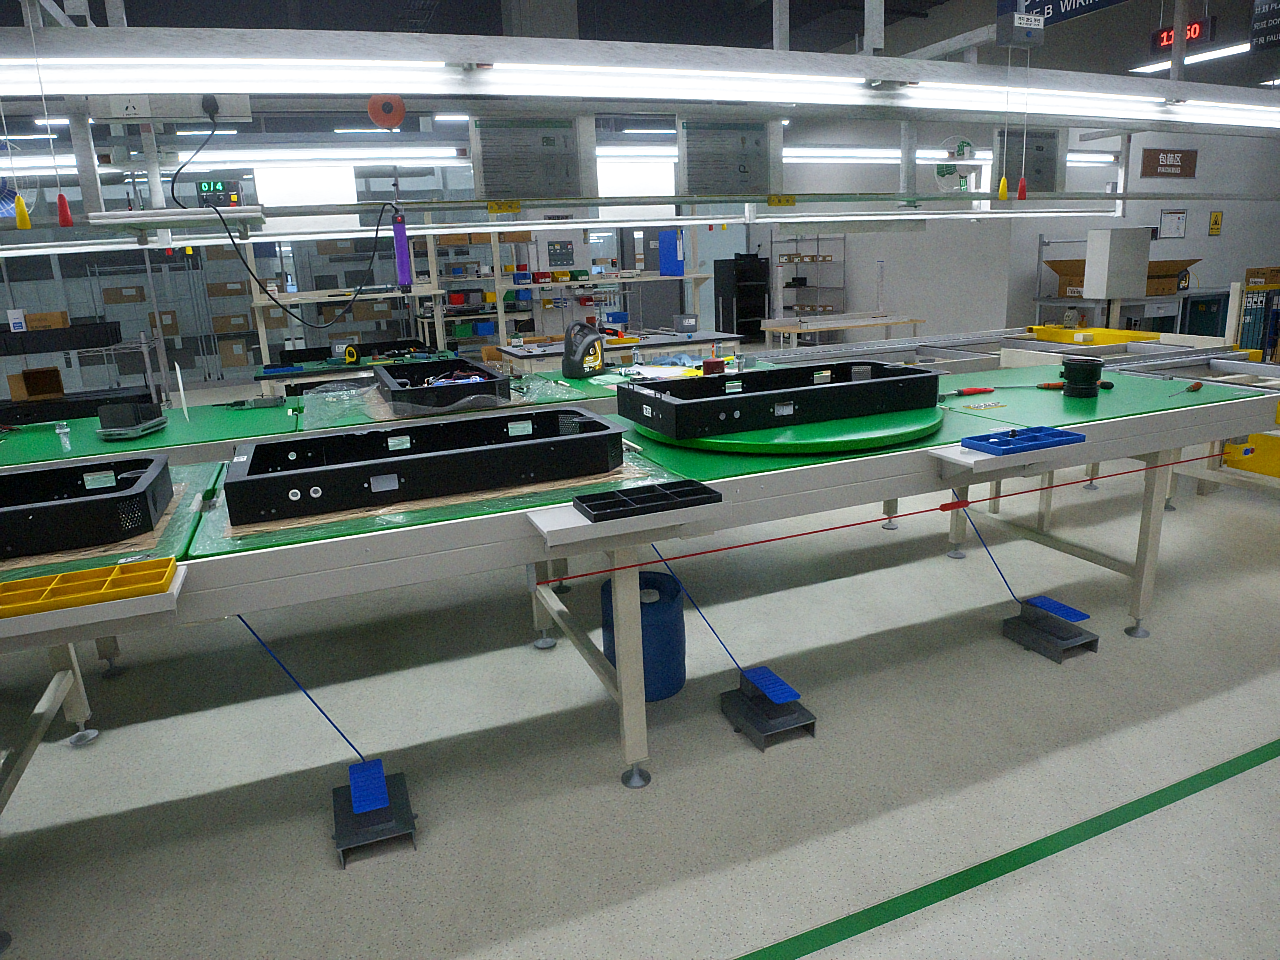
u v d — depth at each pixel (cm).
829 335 1106.5
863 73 224.6
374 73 193.1
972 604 310.7
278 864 189.1
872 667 267.8
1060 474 478.2
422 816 204.7
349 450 226.3
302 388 540.0
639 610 201.9
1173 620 287.7
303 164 316.5
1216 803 192.2
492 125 228.5
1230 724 223.5
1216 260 943.5
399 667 283.6
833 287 1091.5
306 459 222.6
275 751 235.6
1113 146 845.7
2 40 155.5
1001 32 231.4
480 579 361.0
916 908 167.5
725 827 195.6
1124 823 187.9
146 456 206.3
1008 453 209.5
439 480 192.1
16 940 167.2
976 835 187.7
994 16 796.1
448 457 191.6
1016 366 388.3
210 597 161.6
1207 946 152.3
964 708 240.7
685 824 197.5
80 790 219.5
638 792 210.5
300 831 200.5
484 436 239.4
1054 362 367.4
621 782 214.9
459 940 165.3
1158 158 872.4
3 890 182.0
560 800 208.7
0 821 206.8
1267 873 169.1
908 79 230.2
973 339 501.6
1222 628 279.4
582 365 379.0
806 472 207.1
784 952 158.6
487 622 316.8
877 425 229.1
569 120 235.9
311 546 166.7
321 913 173.7
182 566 157.8
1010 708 239.1
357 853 192.1
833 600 321.1
